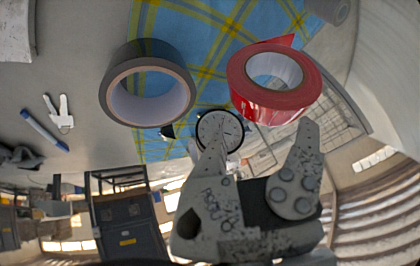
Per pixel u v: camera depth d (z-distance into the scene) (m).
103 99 0.078
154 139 0.272
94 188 4.039
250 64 0.127
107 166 0.318
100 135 0.180
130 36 0.078
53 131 0.112
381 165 3.516
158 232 1.704
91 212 1.322
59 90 0.077
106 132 0.181
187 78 0.095
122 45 0.080
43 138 0.106
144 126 0.134
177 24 0.085
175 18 0.079
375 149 4.137
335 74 1.976
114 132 0.191
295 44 0.137
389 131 1.194
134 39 0.081
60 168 0.208
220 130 0.104
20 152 0.070
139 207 1.821
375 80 1.048
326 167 7.704
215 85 0.182
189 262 6.816
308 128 0.067
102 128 0.167
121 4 0.051
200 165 0.074
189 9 0.075
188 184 0.056
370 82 1.286
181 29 0.091
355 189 5.237
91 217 1.274
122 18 0.061
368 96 1.728
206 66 0.143
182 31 0.093
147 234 1.596
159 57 0.071
